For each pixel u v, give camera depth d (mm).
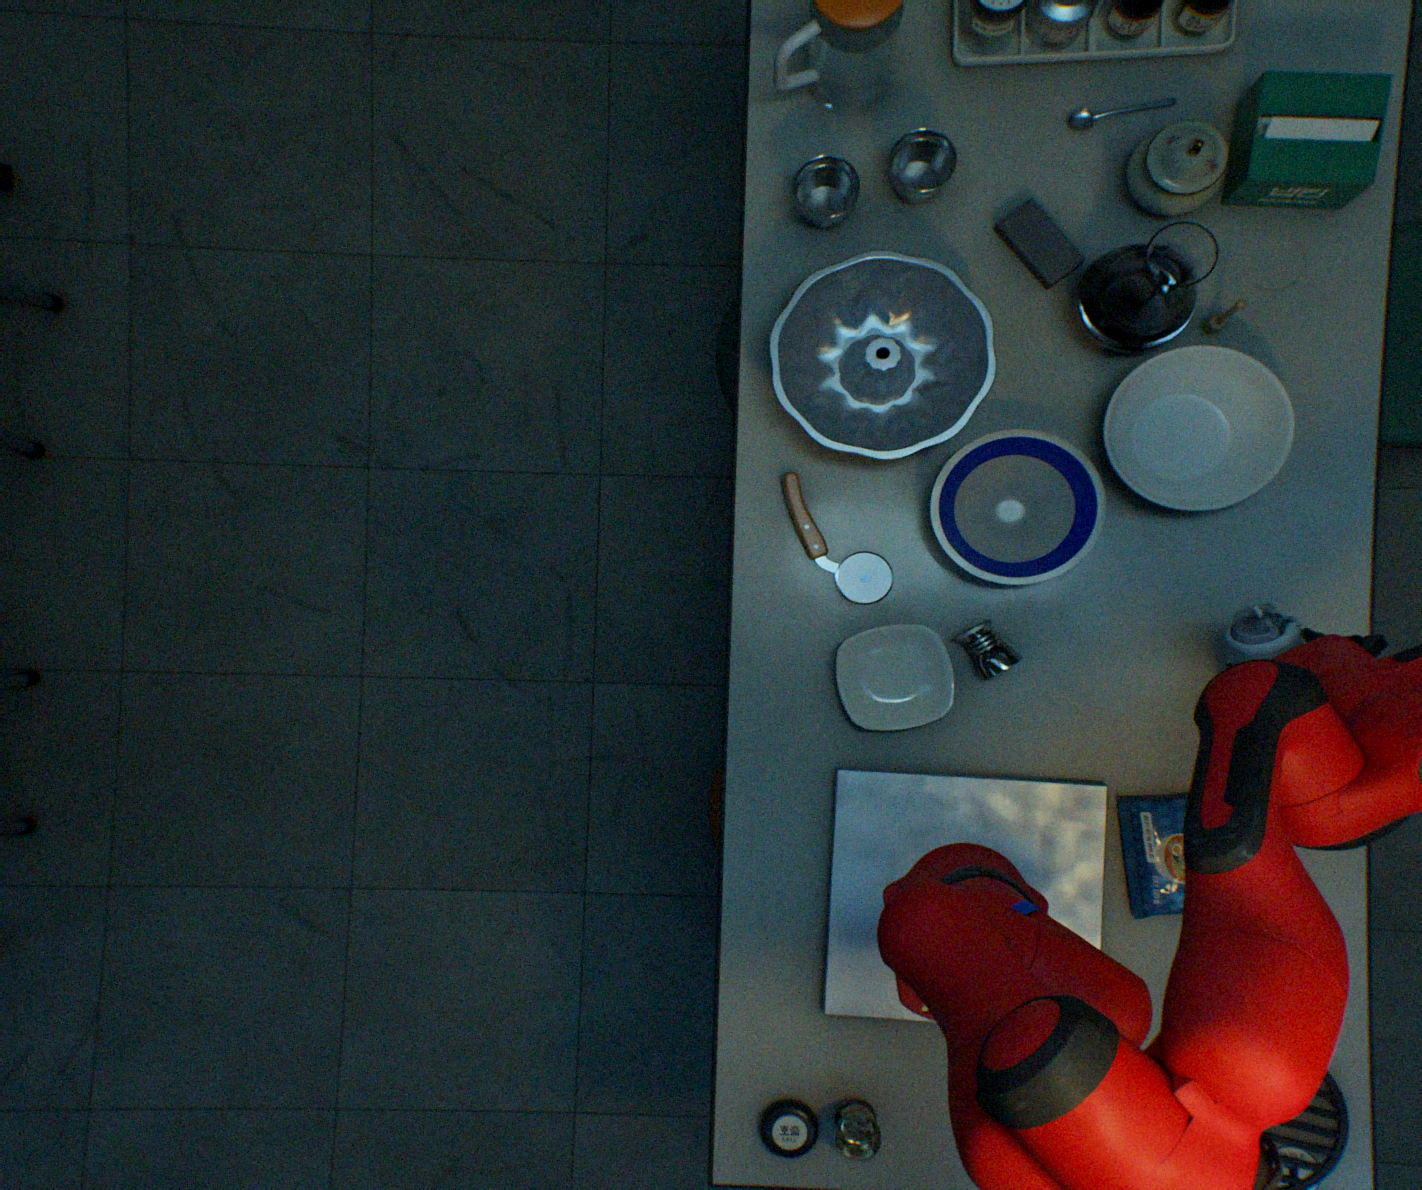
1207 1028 949
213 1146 2462
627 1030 2440
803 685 1677
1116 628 1665
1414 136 2413
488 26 2467
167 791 2472
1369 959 1653
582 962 2444
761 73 1686
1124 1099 939
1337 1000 986
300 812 2464
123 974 2470
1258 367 1586
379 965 2456
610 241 2456
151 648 2475
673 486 2448
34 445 2460
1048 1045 944
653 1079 2438
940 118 1679
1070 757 1665
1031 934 1284
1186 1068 956
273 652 2468
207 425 2476
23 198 2490
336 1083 2456
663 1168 2436
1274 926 1005
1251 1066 932
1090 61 1673
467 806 2454
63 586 2481
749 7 1688
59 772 2478
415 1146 2451
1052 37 1633
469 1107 2448
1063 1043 942
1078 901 1646
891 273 1608
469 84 2467
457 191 2466
